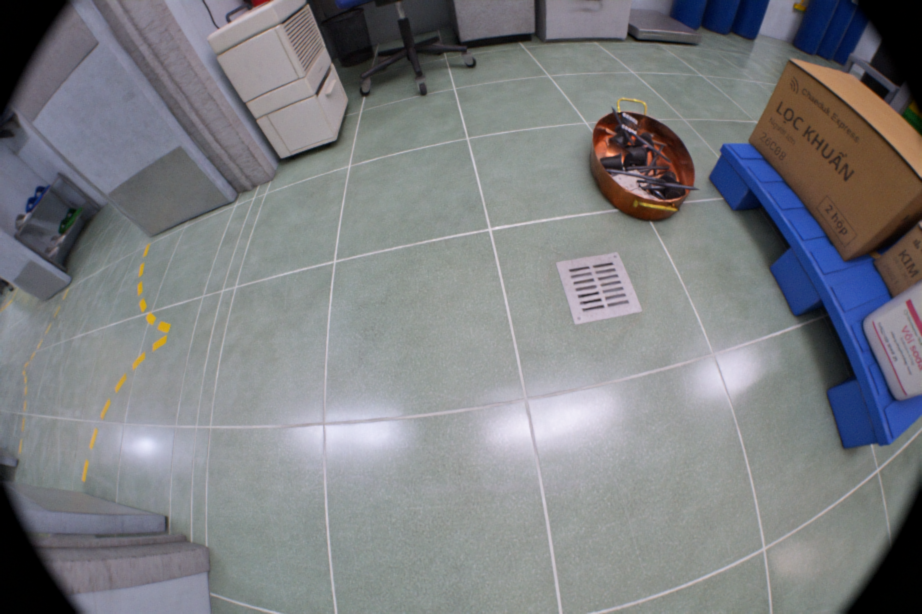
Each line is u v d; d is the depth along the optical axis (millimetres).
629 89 986
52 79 357
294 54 701
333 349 643
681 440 456
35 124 422
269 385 623
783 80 425
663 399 496
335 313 685
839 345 446
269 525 477
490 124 946
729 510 376
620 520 416
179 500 507
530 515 446
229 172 925
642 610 331
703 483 412
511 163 835
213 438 576
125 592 238
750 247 605
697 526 379
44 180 1101
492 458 501
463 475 494
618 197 673
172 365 691
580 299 614
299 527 473
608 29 1191
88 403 678
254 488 515
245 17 562
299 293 729
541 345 583
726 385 480
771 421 426
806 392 428
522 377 561
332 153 1010
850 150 328
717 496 394
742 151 592
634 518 412
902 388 245
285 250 811
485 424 530
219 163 881
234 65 669
